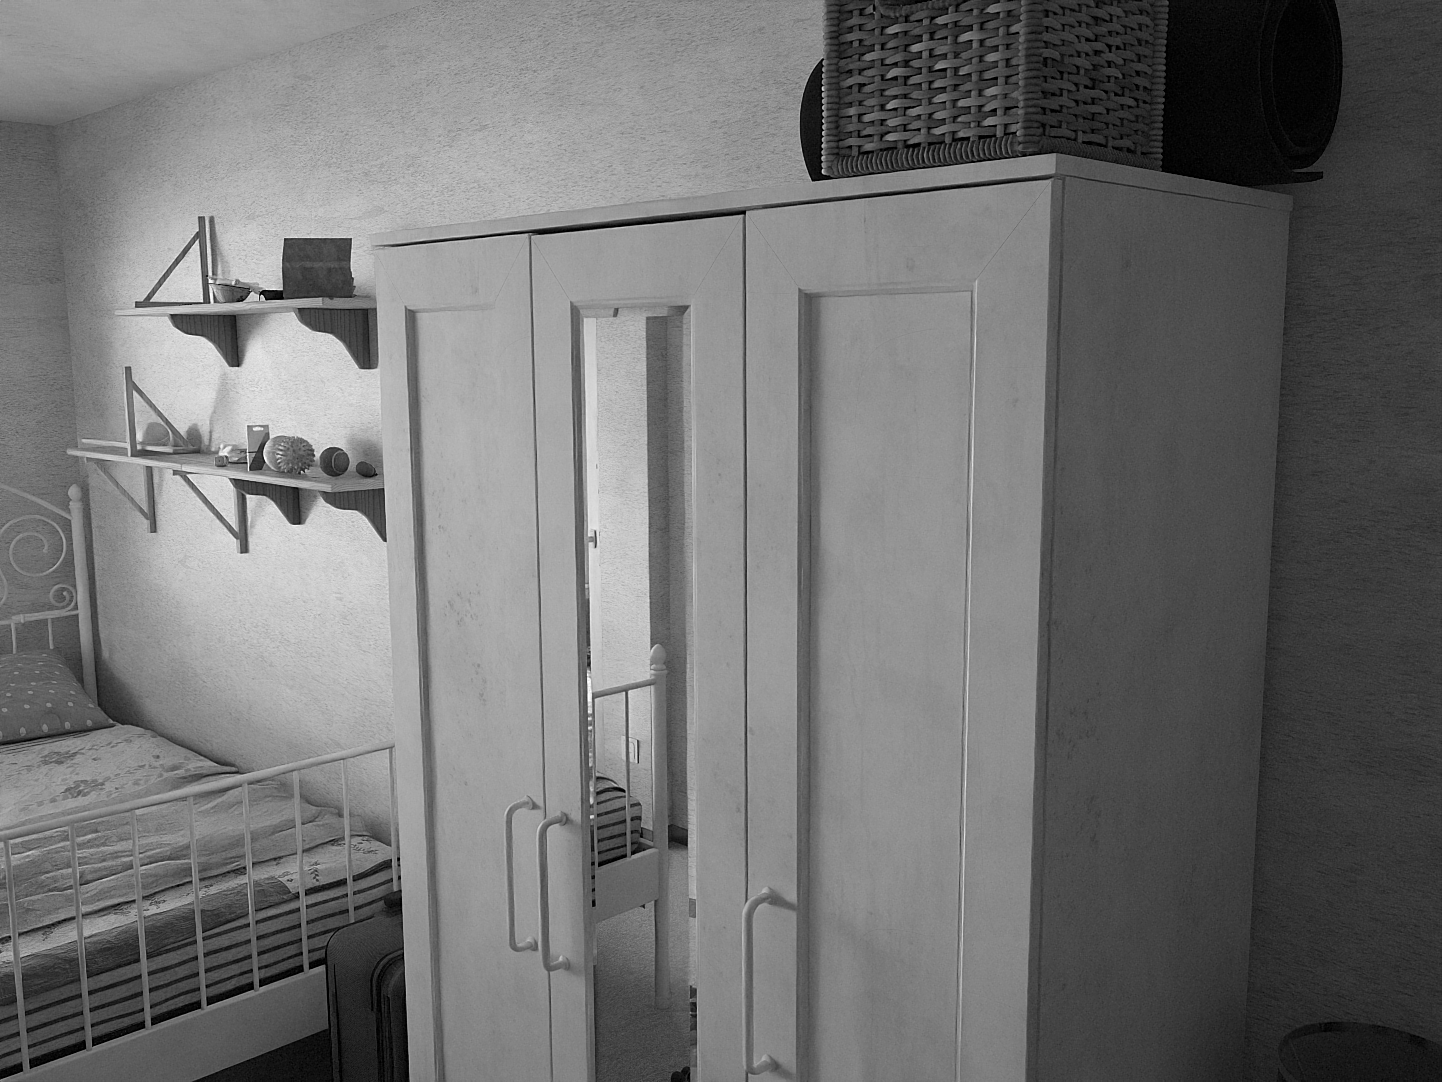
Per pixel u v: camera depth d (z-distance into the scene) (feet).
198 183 11.764
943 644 4.482
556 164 8.287
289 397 11.015
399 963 7.693
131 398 11.784
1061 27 4.070
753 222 4.848
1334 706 5.280
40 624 14.371
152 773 11.853
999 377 4.187
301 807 10.839
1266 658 5.452
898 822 4.702
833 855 4.939
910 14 4.238
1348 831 5.293
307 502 10.990
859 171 4.437
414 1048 7.231
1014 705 4.279
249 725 12.207
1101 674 4.475
